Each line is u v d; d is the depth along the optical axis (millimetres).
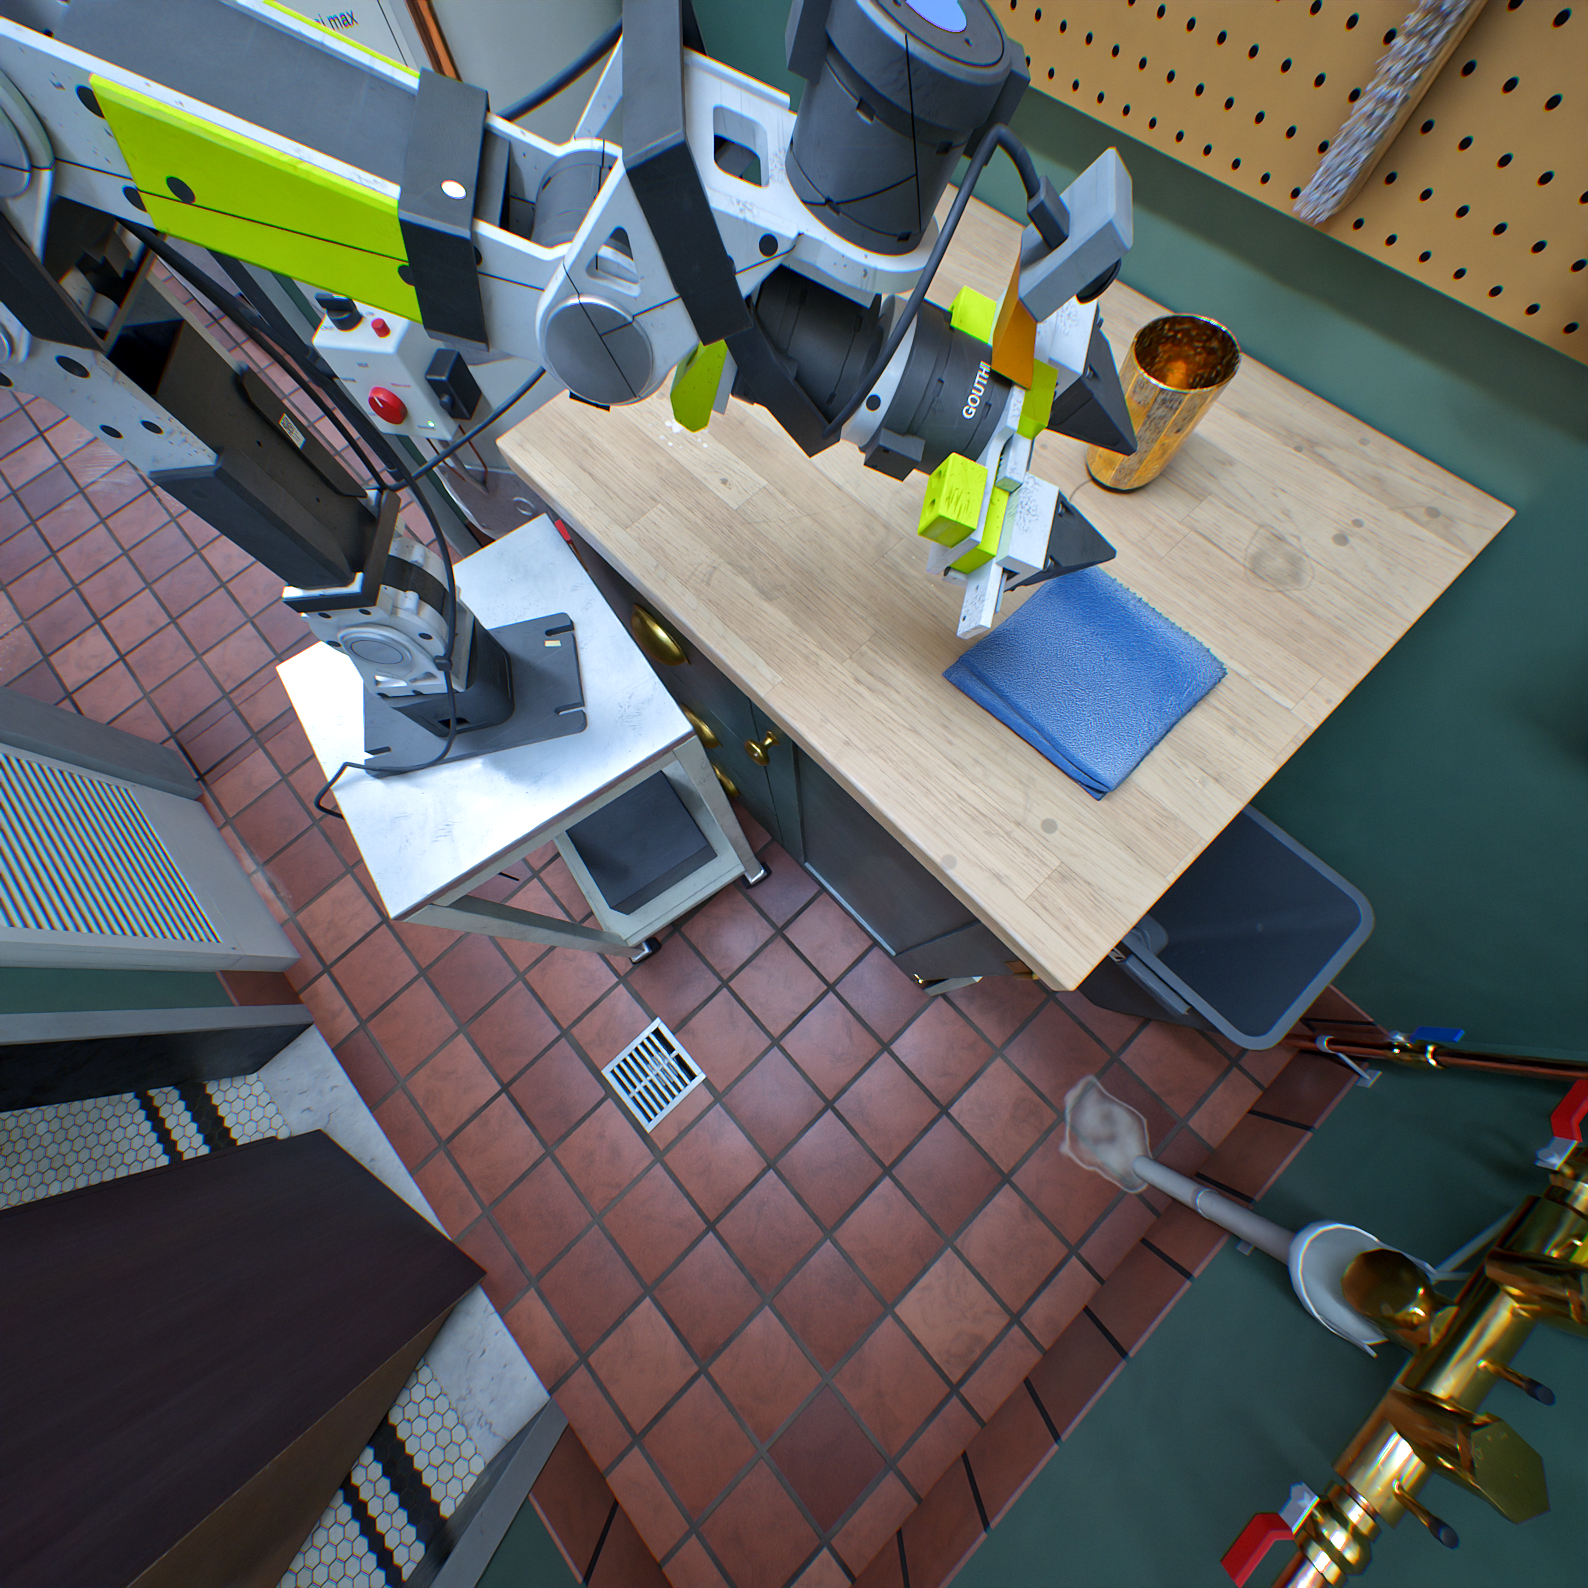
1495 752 621
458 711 528
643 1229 1179
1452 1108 860
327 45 201
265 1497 751
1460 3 328
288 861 1444
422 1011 1324
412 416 790
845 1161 1188
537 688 570
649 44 191
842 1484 1051
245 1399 749
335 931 1388
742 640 500
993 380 270
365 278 213
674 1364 1115
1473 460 488
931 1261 1134
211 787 1514
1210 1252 978
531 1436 1019
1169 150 478
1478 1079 864
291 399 1872
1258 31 407
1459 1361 560
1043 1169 1162
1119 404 318
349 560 372
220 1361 771
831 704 479
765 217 201
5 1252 744
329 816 1469
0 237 193
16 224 194
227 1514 677
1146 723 447
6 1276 722
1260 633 471
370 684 480
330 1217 1077
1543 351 425
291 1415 762
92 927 1010
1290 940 932
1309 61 399
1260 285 512
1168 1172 1055
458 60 565
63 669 1644
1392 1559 564
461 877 538
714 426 565
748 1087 1238
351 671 601
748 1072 1247
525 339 240
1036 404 273
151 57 178
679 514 540
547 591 612
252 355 1937
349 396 1147
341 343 710
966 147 206
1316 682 457
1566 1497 515
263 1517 780
